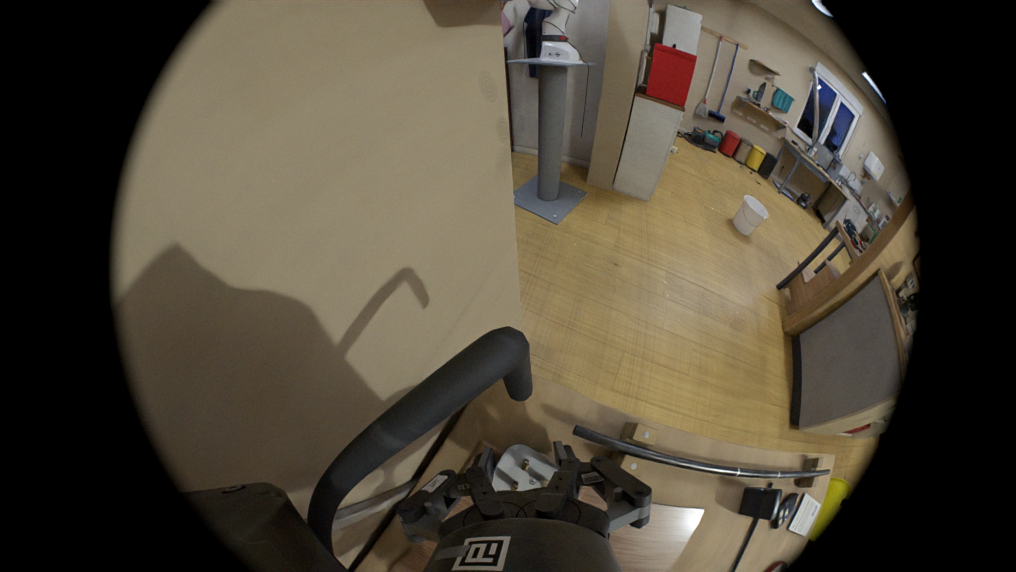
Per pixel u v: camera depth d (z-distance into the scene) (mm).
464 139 83
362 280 65
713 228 1398
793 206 1671
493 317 204
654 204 1553
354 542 77
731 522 70
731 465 118
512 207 152
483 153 99
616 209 1520
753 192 1752
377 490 104
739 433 607
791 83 877
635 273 1203
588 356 963
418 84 52
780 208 1611
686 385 822
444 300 118
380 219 64
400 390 105
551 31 700
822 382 392
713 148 2280
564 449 142
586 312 1090
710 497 103
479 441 175
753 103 1511
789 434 464
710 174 1890
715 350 892
